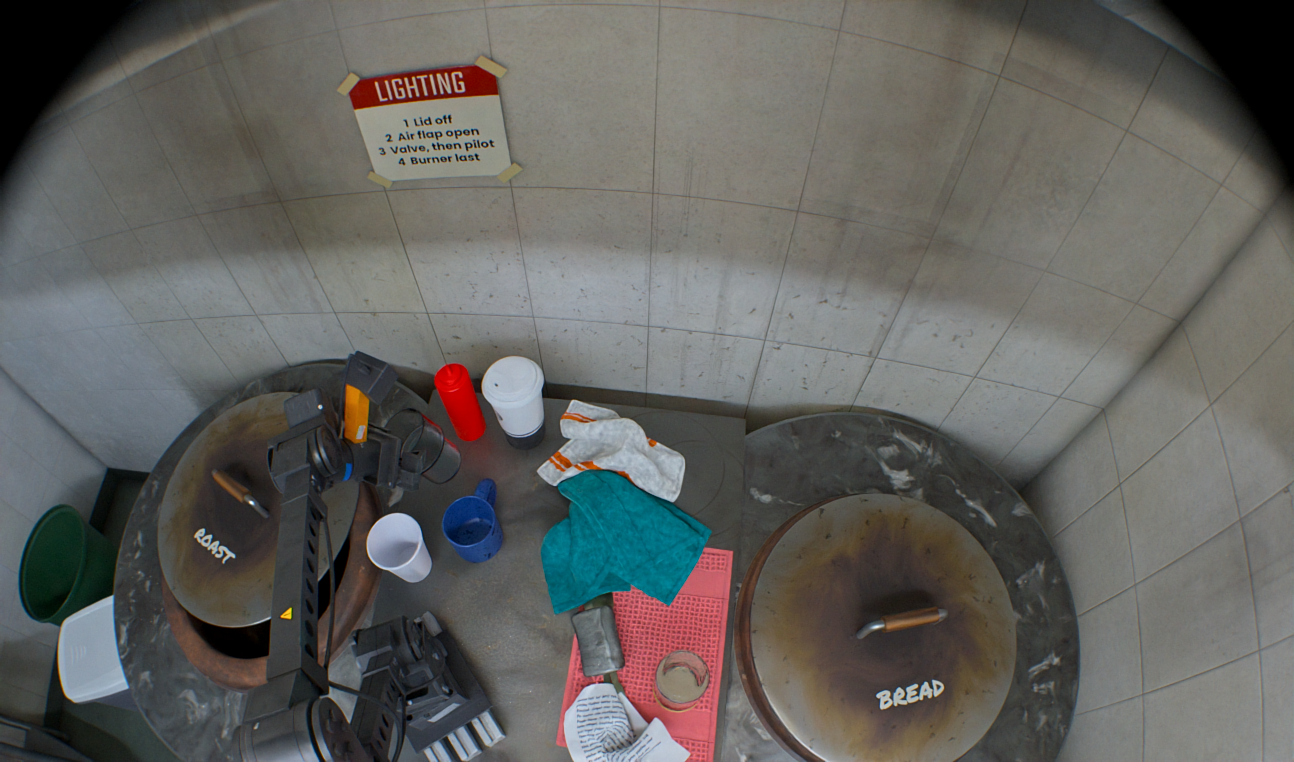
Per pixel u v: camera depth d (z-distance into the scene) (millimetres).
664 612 1029
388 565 1006
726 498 1108
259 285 1051
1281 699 529
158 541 1015
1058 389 1076
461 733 923
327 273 1026
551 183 836
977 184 718
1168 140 527
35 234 810
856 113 663
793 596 1001
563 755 946
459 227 924
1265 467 617
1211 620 723
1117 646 981
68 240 854
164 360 1294
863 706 933
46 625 1657
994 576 1022
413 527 993
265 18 531
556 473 1114
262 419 1107
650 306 1068
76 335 1173
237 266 997
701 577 1051
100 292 1027
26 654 1530
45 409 1564
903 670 952
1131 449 992
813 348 1112
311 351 1255
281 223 902
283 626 496
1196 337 776
